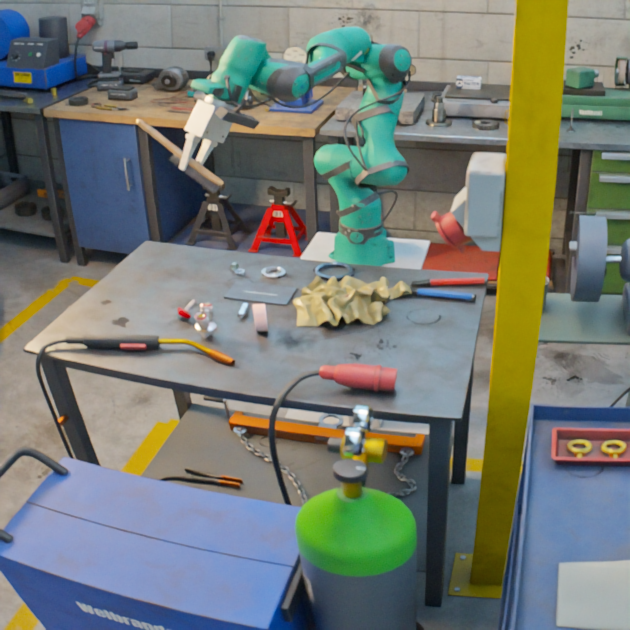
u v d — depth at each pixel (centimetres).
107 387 245.5
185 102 336.0
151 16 379.5
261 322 157.0
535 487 114.8
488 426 145.8
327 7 368.4
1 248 349.8
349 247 216.9
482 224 132.2
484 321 313.2
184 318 163.1
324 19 369.7
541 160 129.7
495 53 364.7
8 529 101.7
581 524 104.5
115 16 381.9
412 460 194.6
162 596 93.1
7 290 307.8
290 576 102.9
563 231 383.6
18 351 259.9
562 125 316.2
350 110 312.8
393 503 101.3
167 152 347.7
